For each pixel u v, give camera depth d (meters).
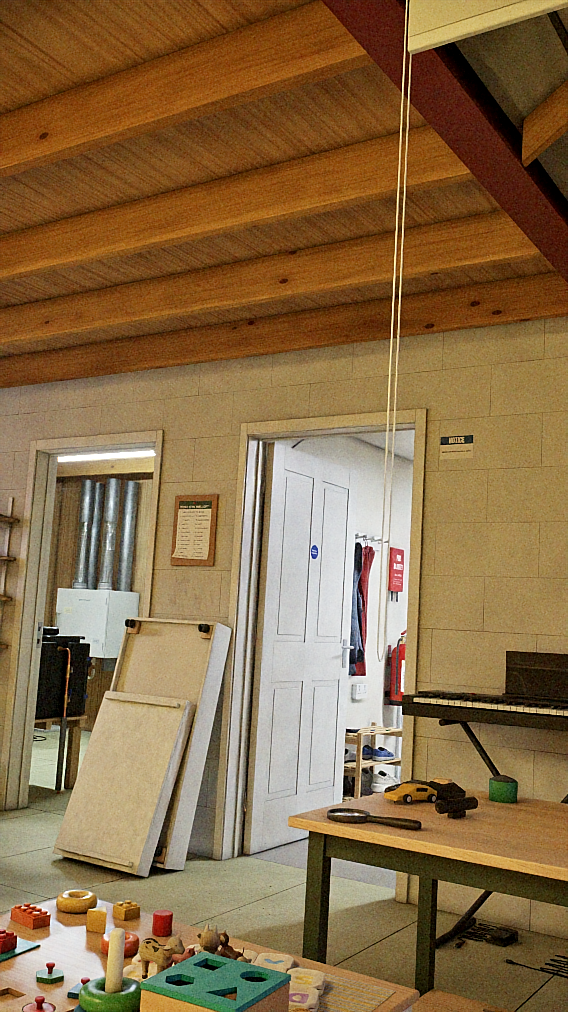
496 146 2.383
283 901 3.792
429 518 4.050
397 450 6.273
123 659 4.657
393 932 3.483
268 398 4.599
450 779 2.189
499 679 3.789
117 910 1.901
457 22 1.299
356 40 1.987
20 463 5.505
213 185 3.042
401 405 4.197
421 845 1.667
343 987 1.599
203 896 3.797
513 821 1.896
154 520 4.870
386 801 2.036
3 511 5.528
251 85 2.213
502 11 1.263
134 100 2.422
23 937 1.755
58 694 5.919
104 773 4.295
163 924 1.805
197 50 2.324
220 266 3.770
